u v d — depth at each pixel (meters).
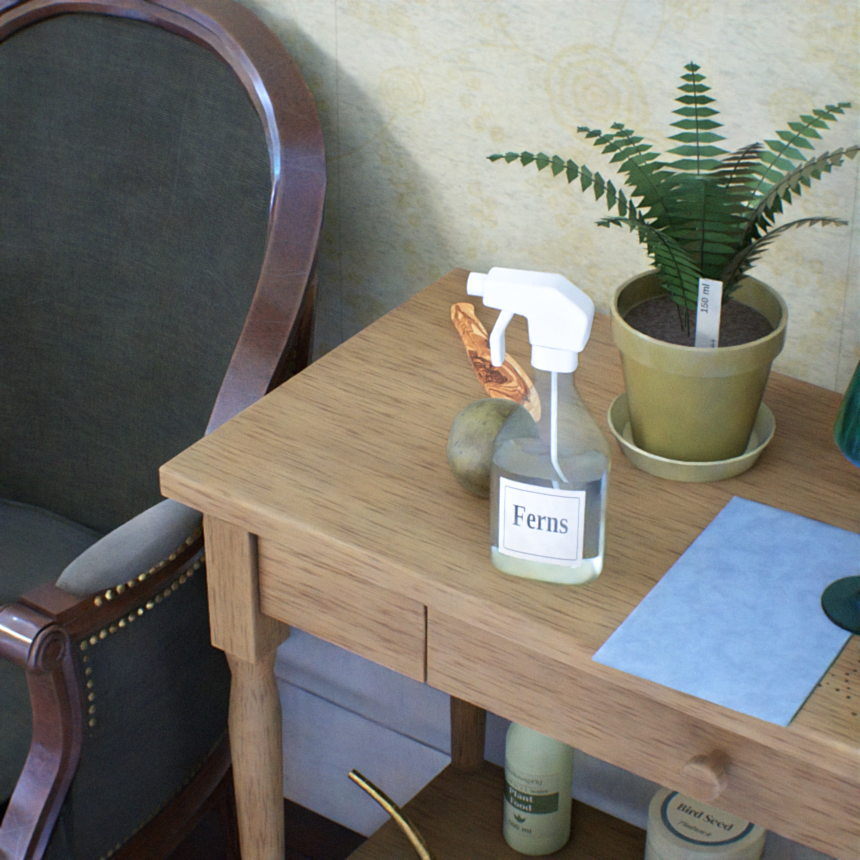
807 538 1.703
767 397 1.885
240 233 2.095
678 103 1.887
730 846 2.007
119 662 1.913
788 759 1.570
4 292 2.303
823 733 1.509
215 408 2.041
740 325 1.778
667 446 1.773
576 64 1.932
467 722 2.262
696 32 1.845
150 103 2.147
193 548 1.946
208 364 2.168
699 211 1.675
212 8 2.078
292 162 2.018
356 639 1.790
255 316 2.033
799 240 1.876
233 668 1.895
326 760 2.518
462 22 1.984
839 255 1.858
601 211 1.986
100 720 1.917
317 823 2.556
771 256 1.900
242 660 1.879
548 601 1.640
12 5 2.192
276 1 2.102
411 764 2.433
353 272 2.197
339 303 2.226
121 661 1.915
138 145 2.168
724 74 1.847
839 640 1.595
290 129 2.022
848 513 1.736
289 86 2.037
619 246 1.992
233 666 1.892
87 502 2.360
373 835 2.216
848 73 1.777
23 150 2.241
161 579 1.909
